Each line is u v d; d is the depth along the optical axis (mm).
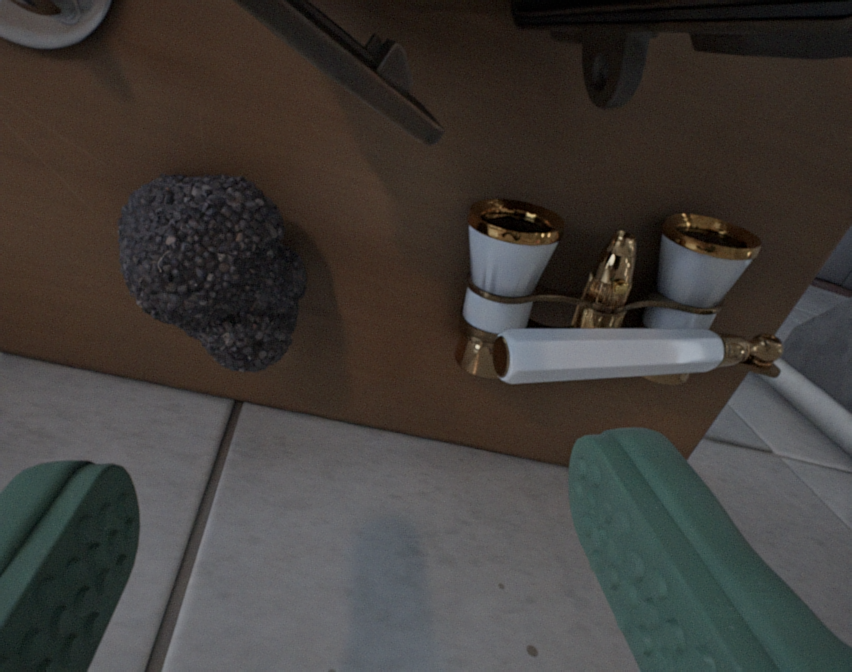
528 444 231
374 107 58
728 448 319
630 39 89
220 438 194
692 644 51
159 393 203
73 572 58
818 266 205
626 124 173
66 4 137
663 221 190
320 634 144
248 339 150
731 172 184
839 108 178
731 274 172
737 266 170
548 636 167
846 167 187
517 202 180
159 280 133
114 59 151
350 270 187
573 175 179
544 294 175
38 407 179
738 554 55
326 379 206
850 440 352
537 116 169
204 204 139
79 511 61
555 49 161
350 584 160
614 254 167
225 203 141
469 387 214
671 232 175
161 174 155
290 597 150
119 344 191
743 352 172
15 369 190
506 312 174
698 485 64
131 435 181
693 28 71
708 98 172
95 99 155
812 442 369
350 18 152
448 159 173
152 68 153
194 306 140
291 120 163
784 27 56
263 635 139
